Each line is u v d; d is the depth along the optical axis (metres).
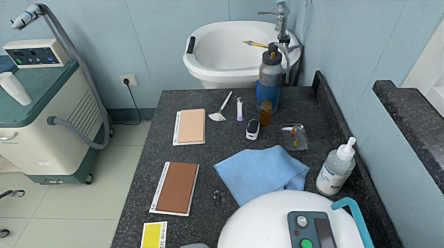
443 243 0.344
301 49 1.058
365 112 0.555
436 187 0.356
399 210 0.441
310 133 0.711
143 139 1.889
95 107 1.640
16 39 1.516
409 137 0.373
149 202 0.586
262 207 0.327
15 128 1.110
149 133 0.753
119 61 1.619
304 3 1.024
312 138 0.697
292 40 1.081
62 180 1.479
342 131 0.621
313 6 0.907
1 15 1.402
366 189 0.506
